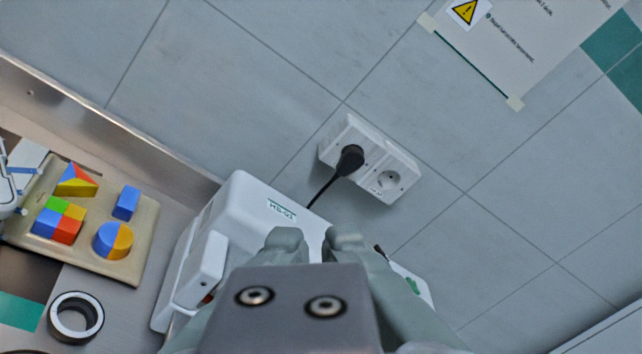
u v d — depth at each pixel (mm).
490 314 1040
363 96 730
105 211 665
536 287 993
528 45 686
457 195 845
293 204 675
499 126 765
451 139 778
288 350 73
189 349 129
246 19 657
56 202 594
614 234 910
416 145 783
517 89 727
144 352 570
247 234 593
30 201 597
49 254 565
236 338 77
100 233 601
